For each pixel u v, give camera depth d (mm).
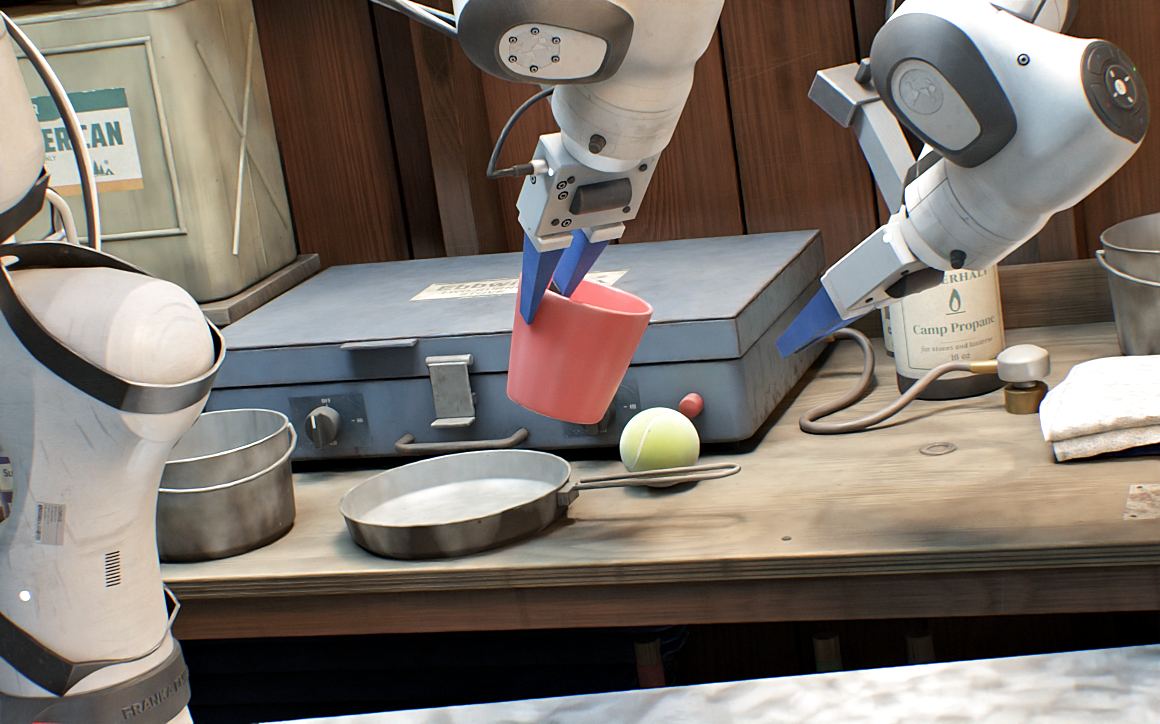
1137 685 1556
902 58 1576
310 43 2587
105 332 1339
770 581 1815
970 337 2109
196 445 2097
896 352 2152
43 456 1369
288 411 2182
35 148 1366
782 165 2470
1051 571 1748
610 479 1928
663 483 1978
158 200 2324
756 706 1615
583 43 1545
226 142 2354
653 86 1602
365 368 2141
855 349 2344
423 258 2617
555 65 1556
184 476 1956
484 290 2254
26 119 1360
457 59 2471
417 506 2040
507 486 2051
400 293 2301
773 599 1818
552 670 2383
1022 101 1564
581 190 1689
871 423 2064
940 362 2115
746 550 1811
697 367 2039
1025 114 1567
